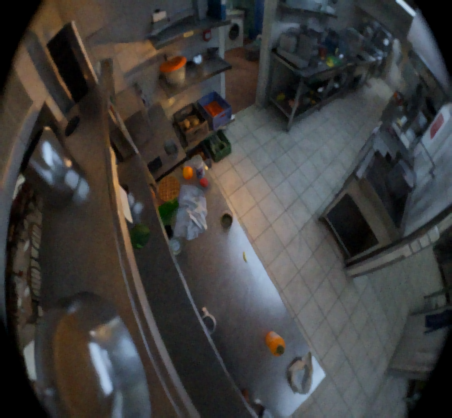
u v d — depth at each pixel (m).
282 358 0.724
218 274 0.917
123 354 0.151
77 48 0.409
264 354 0.740
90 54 0.819
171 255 0.623
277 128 2.607
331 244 1.843
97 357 0.118
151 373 0.163
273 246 1.871
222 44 1.574
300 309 1.583
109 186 0.277
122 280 0.211
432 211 0.559
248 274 0.913
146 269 0.600
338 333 1.425
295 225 1.960
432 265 1.446
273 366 0.711
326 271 1.721
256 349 0.753
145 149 1.299
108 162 0.302
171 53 1.335
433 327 0.628
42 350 0.076
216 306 0.849
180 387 0.167
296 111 2.475
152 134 1.309
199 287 0.889
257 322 0.810
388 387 0.931
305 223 1.965
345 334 1.406
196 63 1.353
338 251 1.802
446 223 0.383
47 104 0.363
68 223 0.247
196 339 0.506
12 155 0.159
